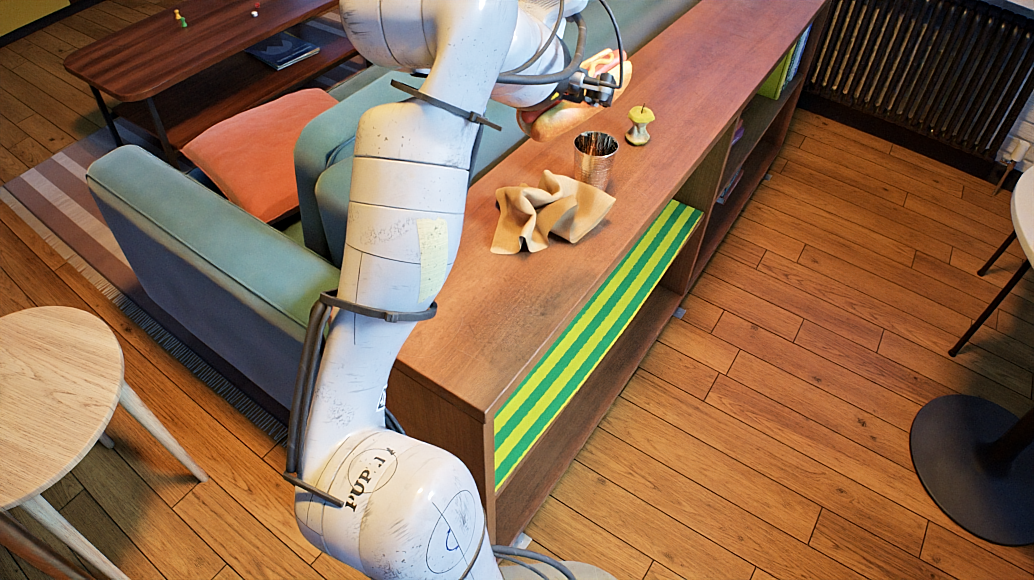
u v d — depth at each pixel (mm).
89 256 1952
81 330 1123
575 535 1385
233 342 1317
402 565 353
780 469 1500
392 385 903
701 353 1745
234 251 1127
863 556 1345
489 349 846
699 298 1888
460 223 376
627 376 1585
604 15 1438
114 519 1365
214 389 1623
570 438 1461
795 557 1348
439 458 384
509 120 1170
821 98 2595
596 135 1053
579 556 1352
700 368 1709
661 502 1442
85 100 2655
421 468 370
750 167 2215
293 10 2286
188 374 1655
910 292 1924
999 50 2021
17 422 980
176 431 1534
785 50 1499
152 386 1624
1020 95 2057
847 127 2592
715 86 1351
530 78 425
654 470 1498
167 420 1555
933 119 2369
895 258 2032
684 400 1638
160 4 3396
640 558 1350
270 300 1066
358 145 356
